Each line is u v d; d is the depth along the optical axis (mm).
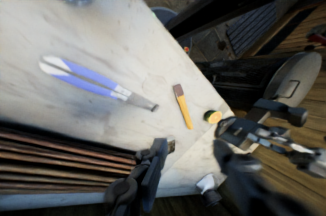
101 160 201
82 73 176
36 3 141
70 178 166
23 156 138
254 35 1595
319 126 708
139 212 55
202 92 335
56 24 155
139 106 256
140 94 251
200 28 661
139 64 224
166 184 470
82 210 298
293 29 1424
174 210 469
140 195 64
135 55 214
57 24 155
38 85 172
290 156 295
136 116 269
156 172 71
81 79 192
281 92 568
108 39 186
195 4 538
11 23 138
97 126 238
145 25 201
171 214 443
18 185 132
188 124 345
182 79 284
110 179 198
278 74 556
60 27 158
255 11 1426
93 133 240
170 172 445
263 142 326
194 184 599
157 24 209
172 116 321
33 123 188
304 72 592
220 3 481
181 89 283
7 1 131
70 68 167
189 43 964
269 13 1551
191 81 300
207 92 345
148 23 202
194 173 544
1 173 124
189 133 390
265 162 745
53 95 185
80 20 163
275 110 401
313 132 707
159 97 276
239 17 1384
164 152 95
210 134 462
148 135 311
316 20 1297
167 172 436
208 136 461
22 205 236
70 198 282
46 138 176
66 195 273
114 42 192
